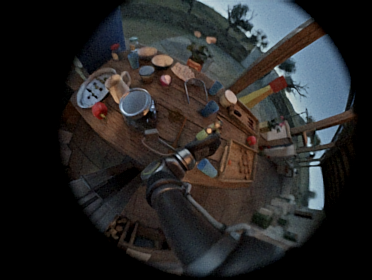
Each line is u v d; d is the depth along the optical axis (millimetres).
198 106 470
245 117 679
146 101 198
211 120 490
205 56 500
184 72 456
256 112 2568
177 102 410
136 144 259
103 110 162
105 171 187
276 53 277
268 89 890
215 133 214
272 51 283
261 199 1654
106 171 194
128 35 787
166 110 369
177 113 395
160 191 67
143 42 1066
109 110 206
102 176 146
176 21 1961
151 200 60
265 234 584
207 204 966
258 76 492
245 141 604
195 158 186
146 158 267
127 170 392
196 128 427
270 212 1176
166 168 126
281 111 5409
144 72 274
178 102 413
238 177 467
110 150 541
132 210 425
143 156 263
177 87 432
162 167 118
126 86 213
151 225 445
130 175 378
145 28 1157
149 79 319
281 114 5651
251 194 1486
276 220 841
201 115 464
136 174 458
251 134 676
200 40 2484
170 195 66
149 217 499
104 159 455
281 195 2378
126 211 368
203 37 2857
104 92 187
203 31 2516
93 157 347
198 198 945
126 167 410
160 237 334
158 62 391
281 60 296
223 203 1092
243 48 2884
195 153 178
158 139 129
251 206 1385
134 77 301
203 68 1806
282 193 2624
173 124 371
